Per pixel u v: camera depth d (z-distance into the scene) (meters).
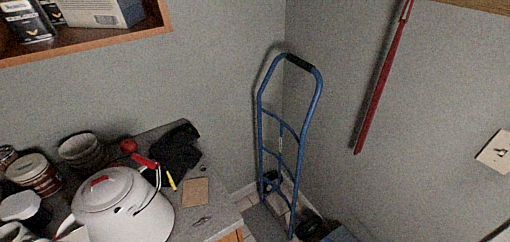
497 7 0.506
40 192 0.816
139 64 0.924
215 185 0.862
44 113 0.848
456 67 0.623
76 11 0.586
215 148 1.407
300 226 1.491
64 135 0.924
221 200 0.815
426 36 0.657
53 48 0.514
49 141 0.908
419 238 0.943
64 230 0.569
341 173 1.231
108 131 1.008
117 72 0.899
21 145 0.866
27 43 0.536
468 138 0.660
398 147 0.870
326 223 1.570
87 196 0.580
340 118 1.082
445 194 0.780
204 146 1.350
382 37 0.767
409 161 0.852
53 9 0.619
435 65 0.664
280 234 1.619
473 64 0.590
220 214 0.777
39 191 0.812
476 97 0.610
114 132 1.024
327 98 1.108
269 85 1.353
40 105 0.828
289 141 1.603
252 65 1.213
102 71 0.871
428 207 0.855
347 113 1.032
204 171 0.912
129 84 0.946
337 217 1.429
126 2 0.583
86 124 0.945
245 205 1.798
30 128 0.851
